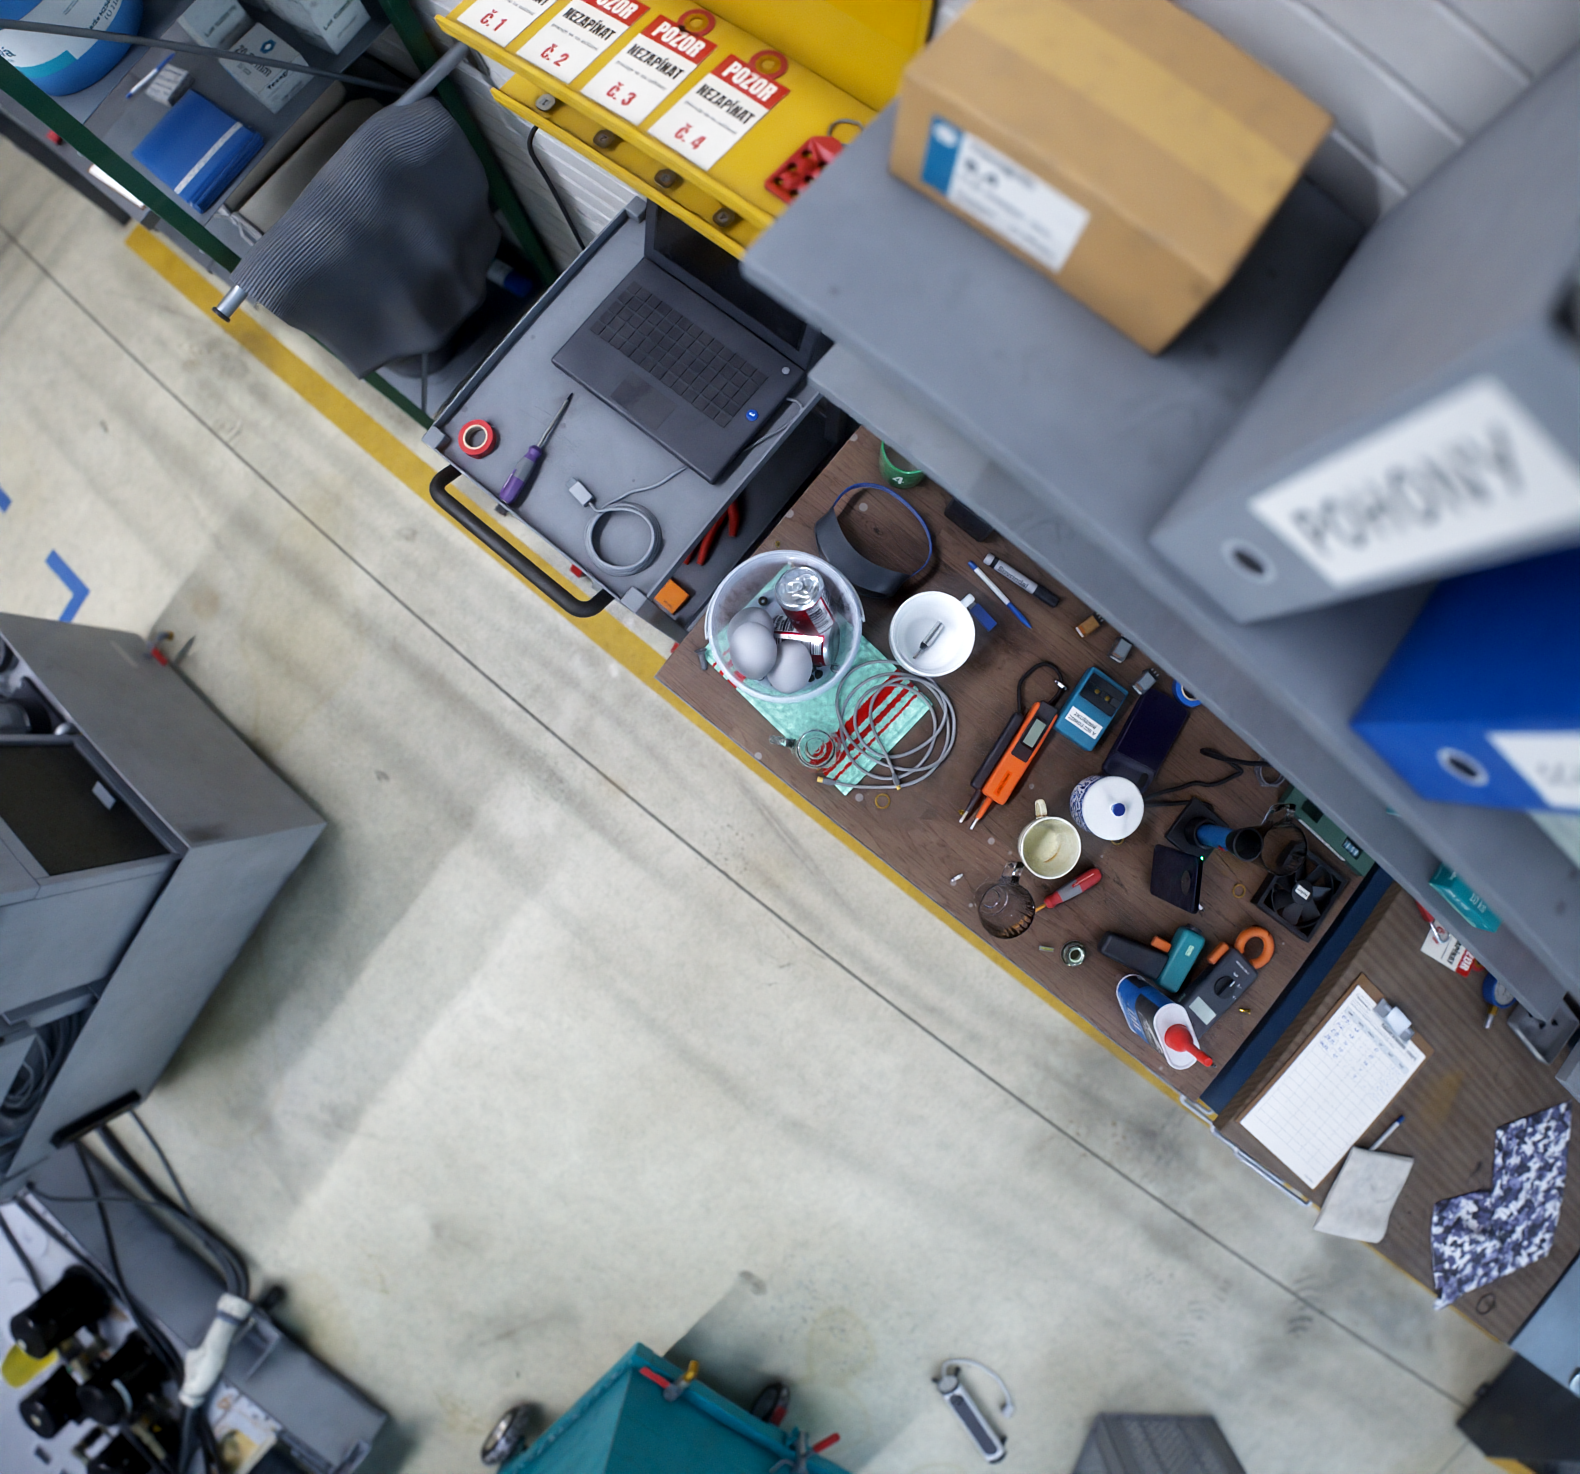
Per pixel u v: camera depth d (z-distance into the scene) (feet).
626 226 4.388
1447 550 1.003
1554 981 2.696
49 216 7.521
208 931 6.270
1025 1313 7.258
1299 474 1.122
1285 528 1.262
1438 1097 4.373
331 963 7.343
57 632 6.004
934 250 1.693
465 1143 7.305
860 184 1.697
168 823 5.286
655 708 7.386
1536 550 1.387
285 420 7.452
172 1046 6.944
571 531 4.352
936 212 1.695
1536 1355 4.451
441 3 3.653
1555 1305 4.460
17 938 4.088
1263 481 1.202
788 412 4.363
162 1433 5.993
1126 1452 6.693
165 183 3.821
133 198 4.630
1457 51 1.185
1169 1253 7.266
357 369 5.023
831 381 2.746
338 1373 7.247
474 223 4.847
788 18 2.353
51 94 2.837
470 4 2.543
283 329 7.473
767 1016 7.328
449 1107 7.313
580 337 4.289
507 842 7.364
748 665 3.960
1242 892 4.470
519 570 4.291
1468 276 0.876
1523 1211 4.342
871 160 1.698
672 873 7.356
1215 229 1.362
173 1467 5.777
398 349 5.059
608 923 7.348
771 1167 7.298
